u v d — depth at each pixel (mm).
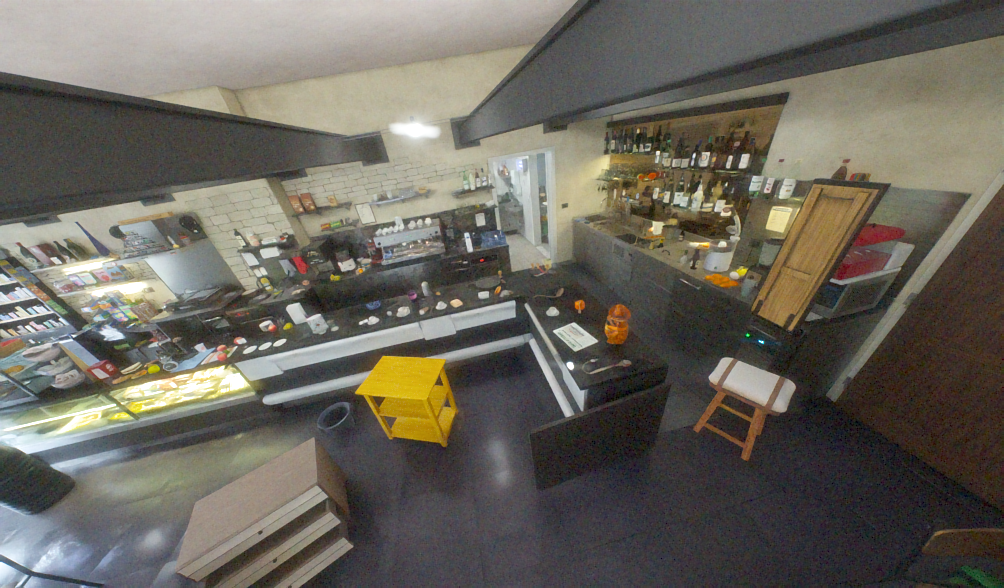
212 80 2950
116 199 1672
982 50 1382
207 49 2291
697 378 2697
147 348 4167
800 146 2149
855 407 2135
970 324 1560
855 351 2082
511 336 3154
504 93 1448
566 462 1882
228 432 3039
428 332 2896
